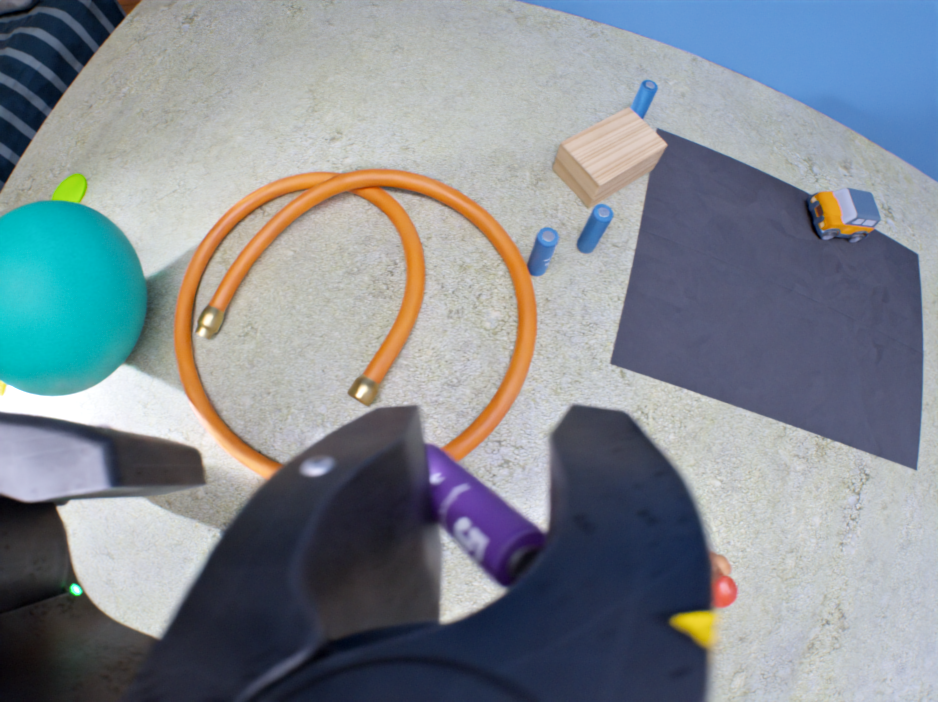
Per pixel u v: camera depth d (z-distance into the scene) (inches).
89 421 15.27
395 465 3.84
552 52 19.67
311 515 2.80
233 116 18.71
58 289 10.54
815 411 15.57
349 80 19.13
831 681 12.87
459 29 20.03
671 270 16.88
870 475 14.92
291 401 15.60
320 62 19.48
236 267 16.00
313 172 17.13
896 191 18.44
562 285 16.69
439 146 18.14
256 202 16.95
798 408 15.60
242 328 16.23
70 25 35.37
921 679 12.52
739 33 17.62
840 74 16.76
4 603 3.75
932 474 14.84
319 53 19.65
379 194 16.80
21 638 3.69
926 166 18.38
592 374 15.91
